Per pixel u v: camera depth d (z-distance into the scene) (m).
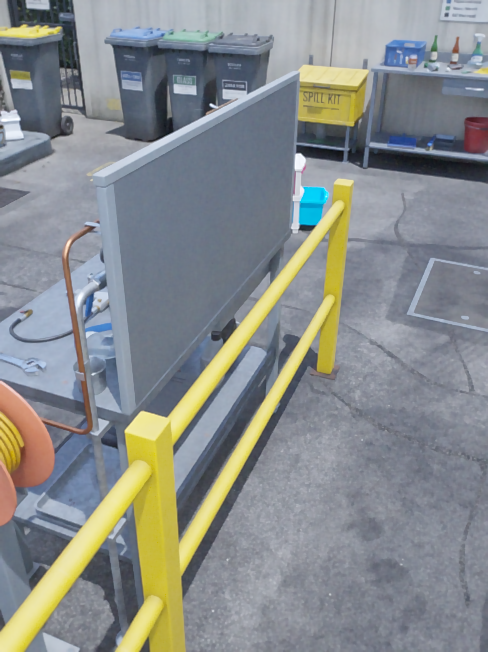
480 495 2.337
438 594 1.980
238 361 2.549
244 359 2.562
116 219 1.177
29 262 3.974
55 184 5.255
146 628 1.411
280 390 2.165
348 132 5.720
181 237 1.460
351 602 1.952
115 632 1.857
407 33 5.564
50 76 6.162
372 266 3.993
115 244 1.192
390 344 3.216
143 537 1.372
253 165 1.813
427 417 2.719
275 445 2.558
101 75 6.907
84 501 1.901
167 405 2.147
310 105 5.700
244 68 5.628
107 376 1.519
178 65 5.876
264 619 1.899
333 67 5.878
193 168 1.444
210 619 1.897
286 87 1.946
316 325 2.533
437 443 2.577
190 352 1.654
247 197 1.821
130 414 1.401
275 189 2.055
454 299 3.625
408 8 5.466
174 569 1.456
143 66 5.956
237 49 5.497
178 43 5.726
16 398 1.279
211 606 1.934
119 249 1.209
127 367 1.340
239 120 1.644
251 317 1.723
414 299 3.620
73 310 1.193
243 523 2.212
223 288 1.790
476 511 2.273
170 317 1.494
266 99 1.801
